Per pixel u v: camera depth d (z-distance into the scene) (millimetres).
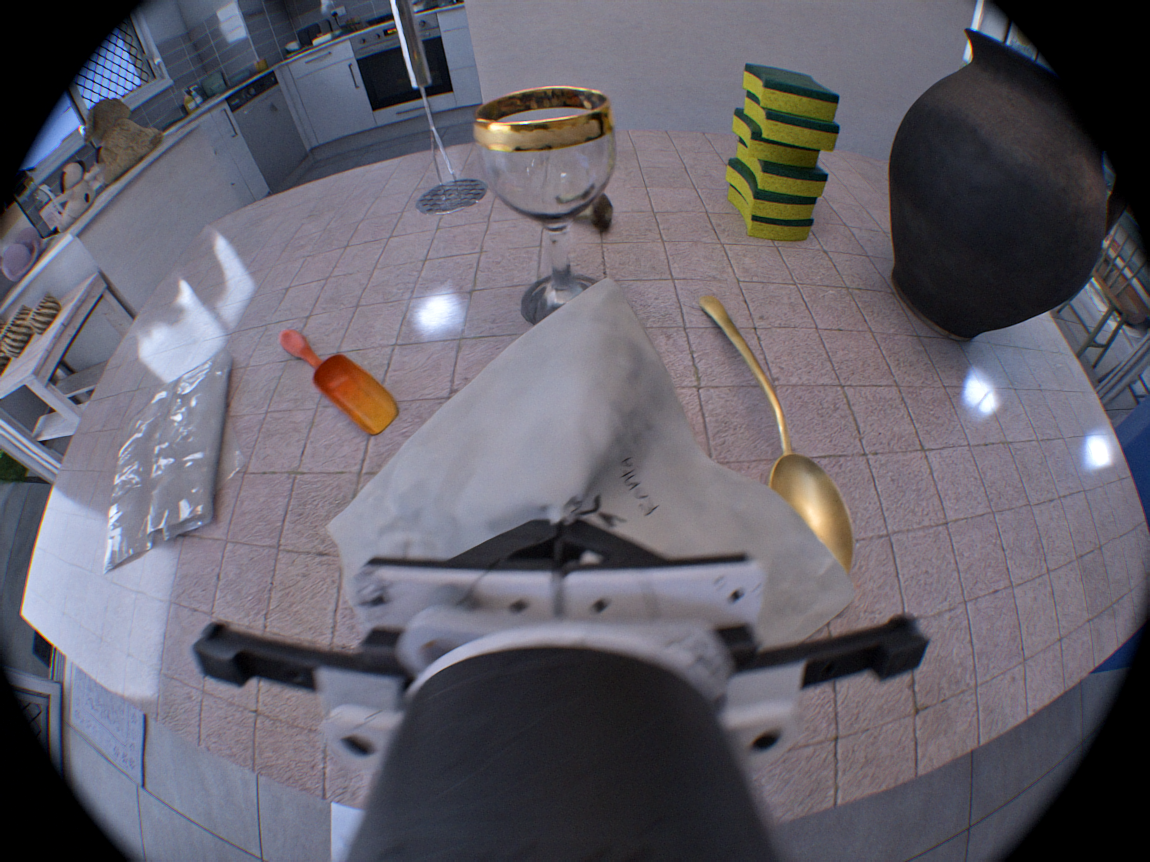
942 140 179
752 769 168
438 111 2333
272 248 467
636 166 469
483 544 128
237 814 595
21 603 838
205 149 821
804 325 315
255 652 73
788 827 572
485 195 454
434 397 304
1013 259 175
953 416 260
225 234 538
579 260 371
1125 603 138
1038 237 149
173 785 601
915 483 237
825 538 223
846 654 75
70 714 631
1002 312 220
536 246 387
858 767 156
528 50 482
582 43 473
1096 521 186
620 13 426
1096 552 173
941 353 293
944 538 215
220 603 231
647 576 83
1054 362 278
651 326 322
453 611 67
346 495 269
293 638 219
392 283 381
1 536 1044
